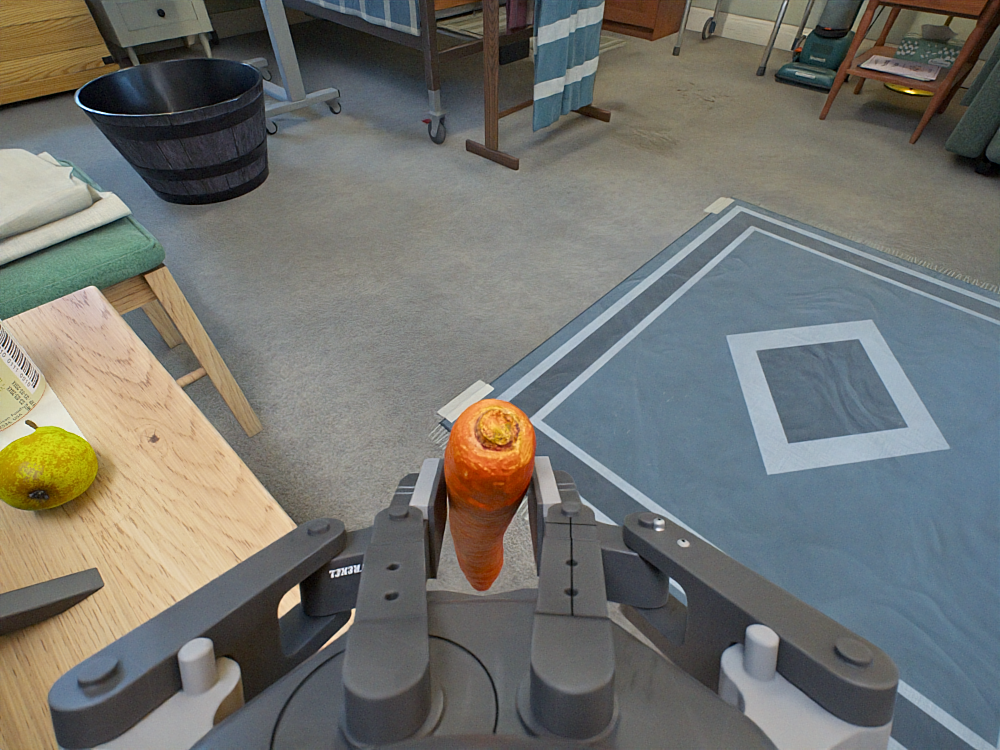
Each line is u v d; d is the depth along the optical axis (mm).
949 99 2423
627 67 2921
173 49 3050
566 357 1293
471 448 134
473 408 140
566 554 102
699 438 1124
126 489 399
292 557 111
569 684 68
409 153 2114
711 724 71
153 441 430
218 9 3147
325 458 1084
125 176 1944
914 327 1387
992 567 933
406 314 1410
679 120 2389
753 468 1072
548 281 1521
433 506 136
